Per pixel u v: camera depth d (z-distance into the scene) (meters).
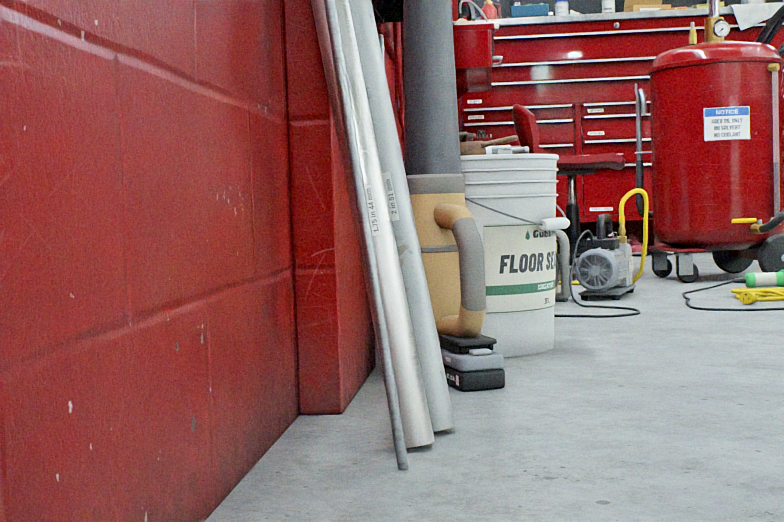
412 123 1.644
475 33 3.365
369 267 1.064
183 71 0.889
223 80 1.024
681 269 3.194
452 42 1.654
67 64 0.643
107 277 0.699
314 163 1.344
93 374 0.670
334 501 0.961
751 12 4.587
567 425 1.249
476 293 1.506
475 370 1.493
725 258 3.534
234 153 1.059
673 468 1.035
